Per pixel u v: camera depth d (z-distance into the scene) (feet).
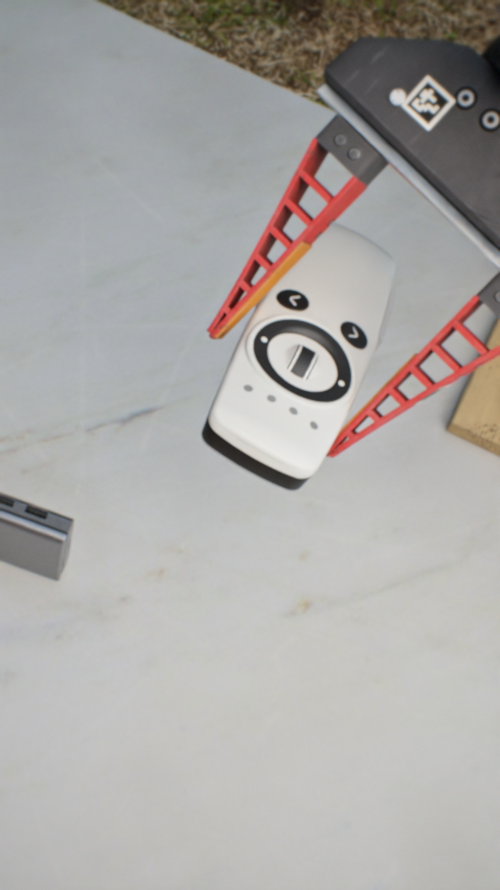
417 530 2.923
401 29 7.059
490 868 2.609
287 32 6.934
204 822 2.569
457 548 2.917
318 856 2.571
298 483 1.758
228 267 3.167
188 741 2.636
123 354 3.016
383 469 2.980
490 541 2.937
